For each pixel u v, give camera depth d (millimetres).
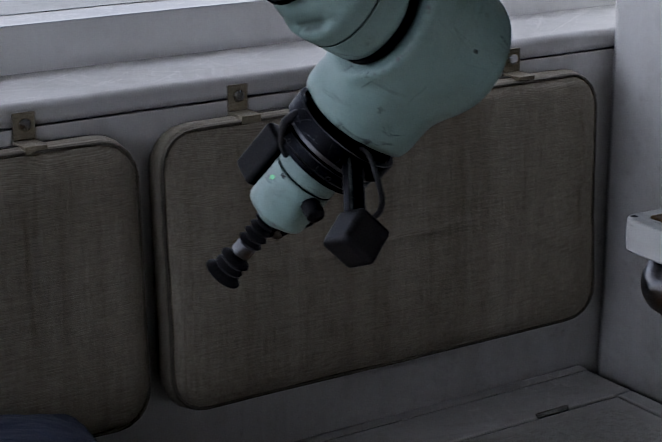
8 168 1849
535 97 2241
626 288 2412
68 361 1926
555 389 2390
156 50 2137
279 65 2092
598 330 2491
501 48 951
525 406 2330
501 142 2216
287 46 2215
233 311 2035
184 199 1975
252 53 2168
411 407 2320
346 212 928
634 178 2362
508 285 2272
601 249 2454
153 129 1988
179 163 1970
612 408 2324
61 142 1895
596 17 2444
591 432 2245
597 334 2492
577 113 2289
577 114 2290
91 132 1943
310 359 2116
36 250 1876
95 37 2084
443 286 2208
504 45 952
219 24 2179
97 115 1945
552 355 2450
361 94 945
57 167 1874
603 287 2459
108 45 2097
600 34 2352
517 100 2228
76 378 1936
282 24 2233
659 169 2317
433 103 955
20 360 1889
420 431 2247
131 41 2114
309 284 2087
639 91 2326
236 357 2052
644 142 2333
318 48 2202
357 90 945
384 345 2182
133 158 1982
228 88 2025
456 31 926
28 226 1865
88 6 2146
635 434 2238
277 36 2233
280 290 2065
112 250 1932
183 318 2005
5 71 2028
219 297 2022
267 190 996
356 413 2268
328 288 2105
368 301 2146
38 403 1913
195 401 2041
